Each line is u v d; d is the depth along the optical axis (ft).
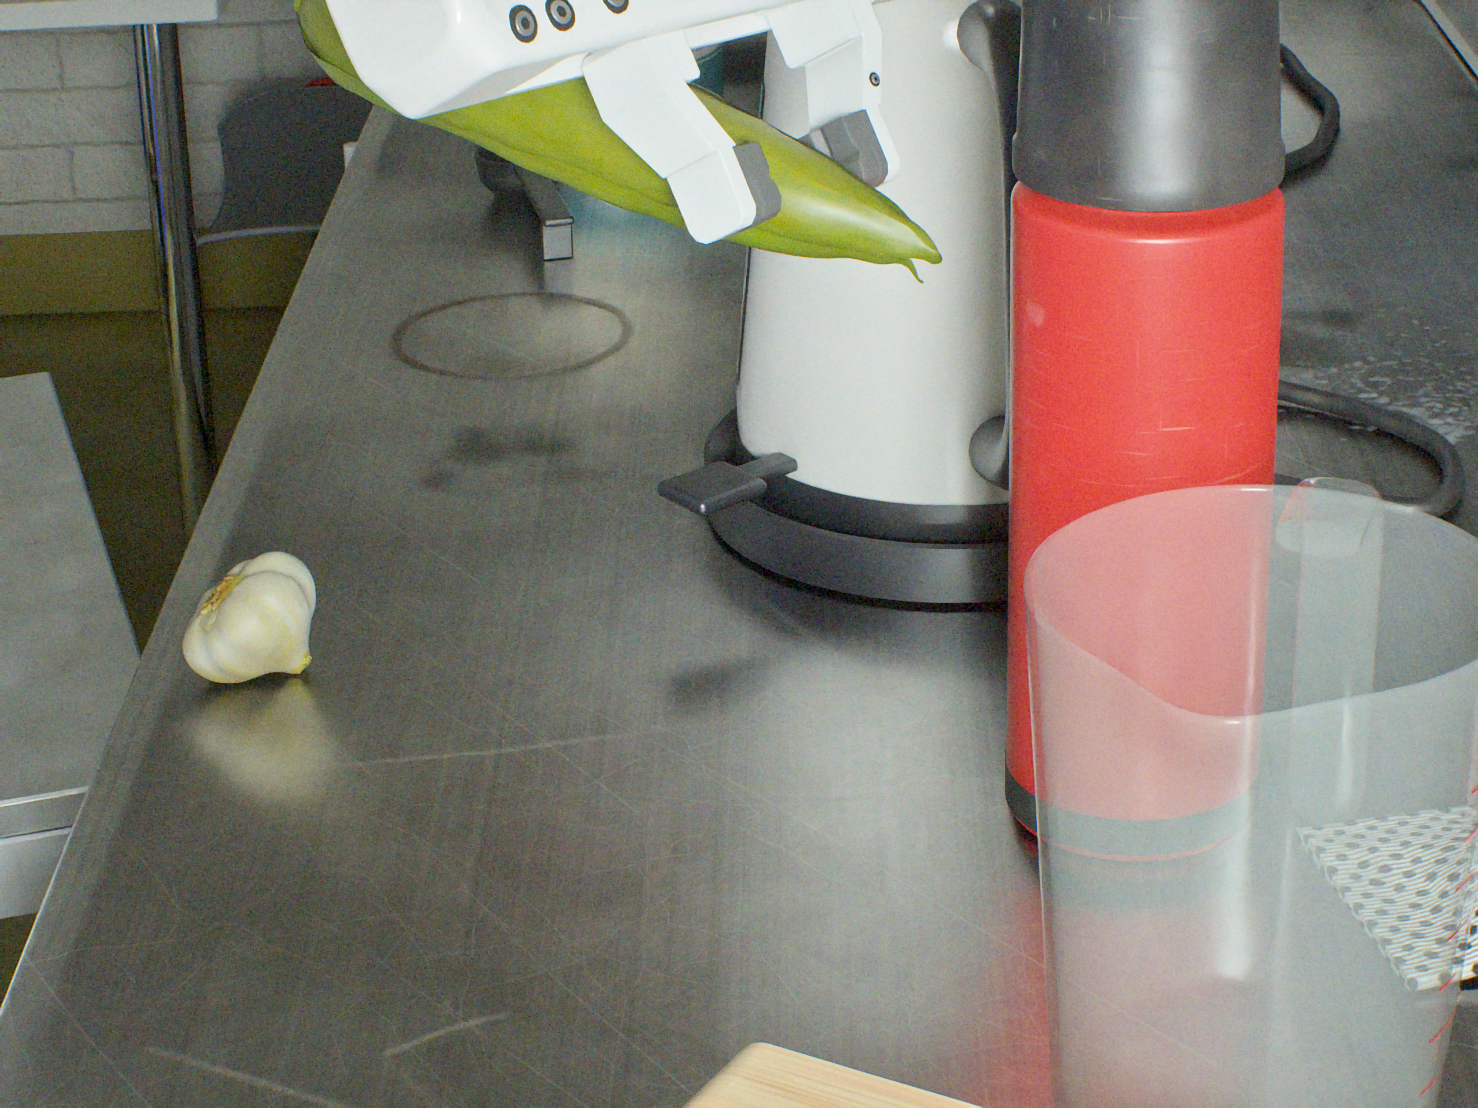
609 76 2.294
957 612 3.467
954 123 3.325
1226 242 2.700
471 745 3.215
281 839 3.047
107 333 12.949
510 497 3.791
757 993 2.774
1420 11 5.771
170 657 3.419
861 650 3.388
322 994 2.789
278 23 12.658
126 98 12.801
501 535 3.690
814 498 3.530
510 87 2.229
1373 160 4.928
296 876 2.981
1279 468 3.808
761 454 3.593
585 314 4.364
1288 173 4.872
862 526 3.507
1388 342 4.190
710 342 4.250
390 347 4.270
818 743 3.198
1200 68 2.632
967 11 3.278
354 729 3.254
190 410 9.217
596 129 2.391
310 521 3.743
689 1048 2.697
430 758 3.192
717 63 5.073
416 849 3.023
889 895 2.921
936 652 3.379
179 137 8.880
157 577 10.723
